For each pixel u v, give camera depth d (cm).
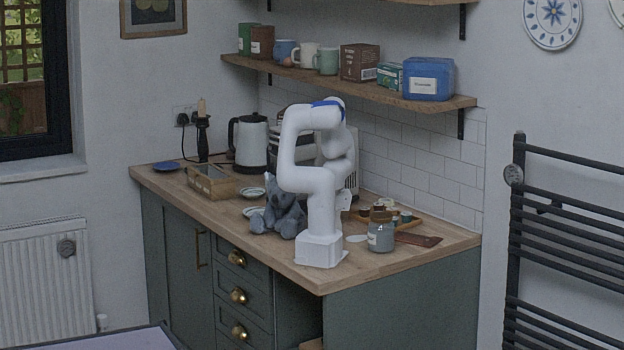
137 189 336.3
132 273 336.5
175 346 154.2
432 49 273.2
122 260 333.5
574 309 226.5
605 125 216.7
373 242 241.9
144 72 335.4
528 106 239.6
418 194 281.0
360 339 229.5
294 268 230.2
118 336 157.7
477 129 256.3
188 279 303.6
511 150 245.8
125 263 334.4
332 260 231.7
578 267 225.3
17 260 295.9
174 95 344.3
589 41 220.3
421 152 278.8
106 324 320.9
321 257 230.4
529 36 238.2
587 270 222.6
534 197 238.7
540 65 235.2
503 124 248.2
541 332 237.1
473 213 259.1
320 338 258.2
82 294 312.4
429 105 245.2
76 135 326.0
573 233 213.6
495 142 251.3
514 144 230.6
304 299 257.1
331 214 235.2
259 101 367.3
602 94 217.3
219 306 281.9
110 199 329.1
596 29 218.1
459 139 262.4
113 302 331.6
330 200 234.4
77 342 153.8
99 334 157.2
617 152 213.6
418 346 243.9
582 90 222.9
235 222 268.5
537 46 235.8
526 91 240.0
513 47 243.6
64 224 306.9
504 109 247.6
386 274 233.4
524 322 242.9
